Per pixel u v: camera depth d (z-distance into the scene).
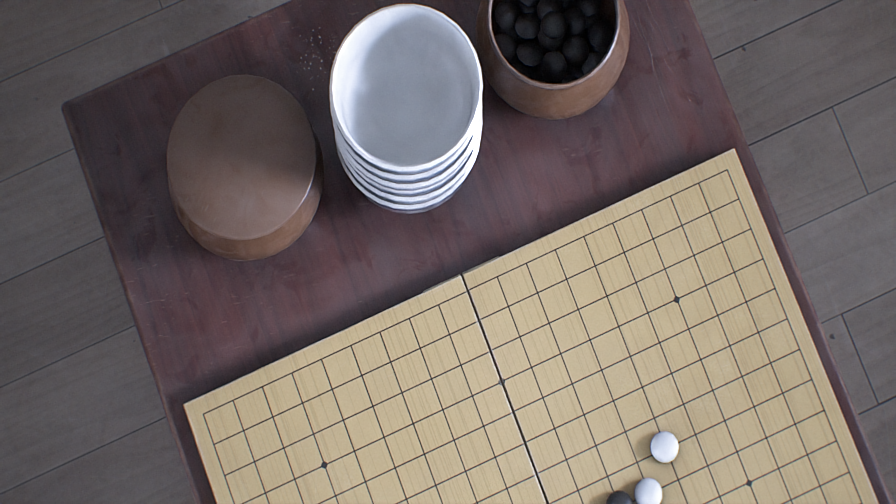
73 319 2.175
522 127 1.952
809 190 2.193
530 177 1.943
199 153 1.861
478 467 1.875
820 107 2.210
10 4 2.241
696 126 1.951
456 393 1.888
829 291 2.172
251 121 1.865
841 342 2.162
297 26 1.973
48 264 2.186
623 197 1.939
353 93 1.854
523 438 1.881
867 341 2.162
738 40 2.225
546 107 1.901
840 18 2.228
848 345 2.161
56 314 2.176
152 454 2.147
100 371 2.164
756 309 1.900
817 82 2.215
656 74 1.961
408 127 1.861
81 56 2.229
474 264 1.928
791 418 1.881
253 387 1.891
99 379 2.162
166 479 2.142
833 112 2.209
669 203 1.919
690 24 1.970
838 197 2.191
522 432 1.881
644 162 1.945
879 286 2.173
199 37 2.231
